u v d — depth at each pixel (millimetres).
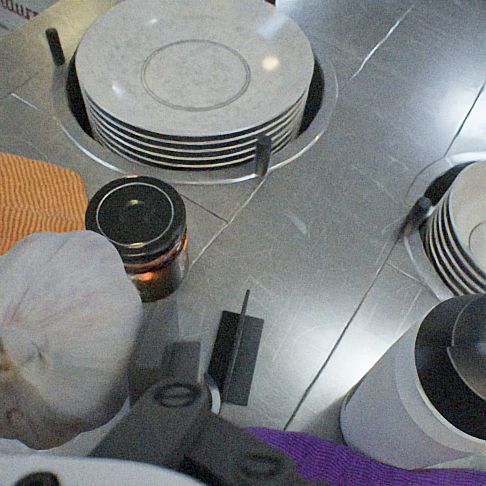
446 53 577
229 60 538
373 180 462
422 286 406
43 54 527
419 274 410
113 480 59
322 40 570
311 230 427
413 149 487
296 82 494
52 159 450
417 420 222
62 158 451
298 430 339
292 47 526
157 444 76
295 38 527
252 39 552
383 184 460
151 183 338
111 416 124
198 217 426
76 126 470
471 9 638
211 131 449
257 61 536
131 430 80
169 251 321
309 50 509
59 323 112
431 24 608
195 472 81
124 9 536
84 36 499
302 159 469
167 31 553
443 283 406
